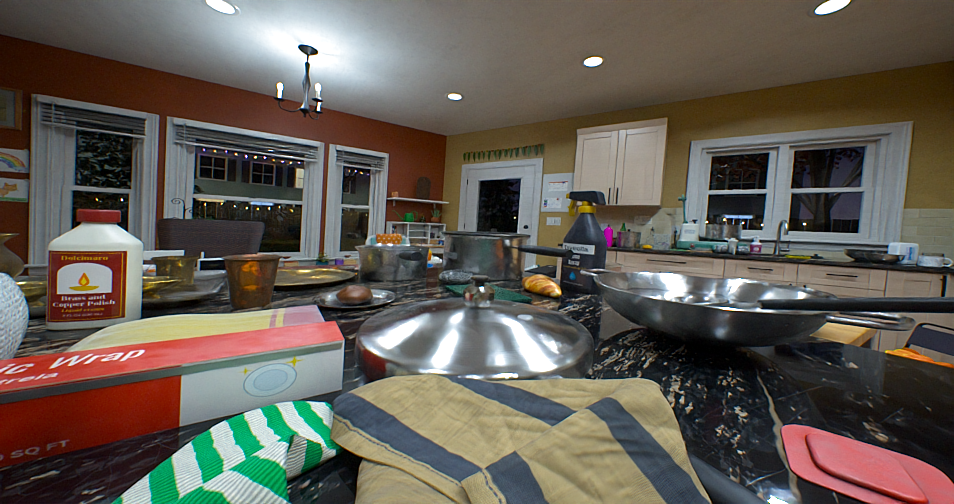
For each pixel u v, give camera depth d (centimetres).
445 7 177.7
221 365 19.1
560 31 195.0
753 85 254.1
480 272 71.2
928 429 21.0
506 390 19.7
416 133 406.6
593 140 298.2
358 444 16.0
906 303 23.8
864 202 232.2
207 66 259.5
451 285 64.8
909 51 200.9
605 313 47.5
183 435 17.6
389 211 393.3
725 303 34.9
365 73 260.5
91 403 16.4
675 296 44.6
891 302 24.5
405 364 23.3
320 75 267.4
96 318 33.0
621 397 16.3
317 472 15.4
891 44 194.6
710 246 233.2
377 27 198.4
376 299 49.7
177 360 18.6
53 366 17.3
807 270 200.3
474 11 180.0
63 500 13.4
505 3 172.6
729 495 12.9
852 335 51.4
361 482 13.4
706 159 285.6
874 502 14.8
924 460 18.0
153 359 18.6
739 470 16.7
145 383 17.4
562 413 17.7
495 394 19.5
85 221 32.6
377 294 52.2
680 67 231.3
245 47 228.1
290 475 14.5
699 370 28.8
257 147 307.9
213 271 62.3
